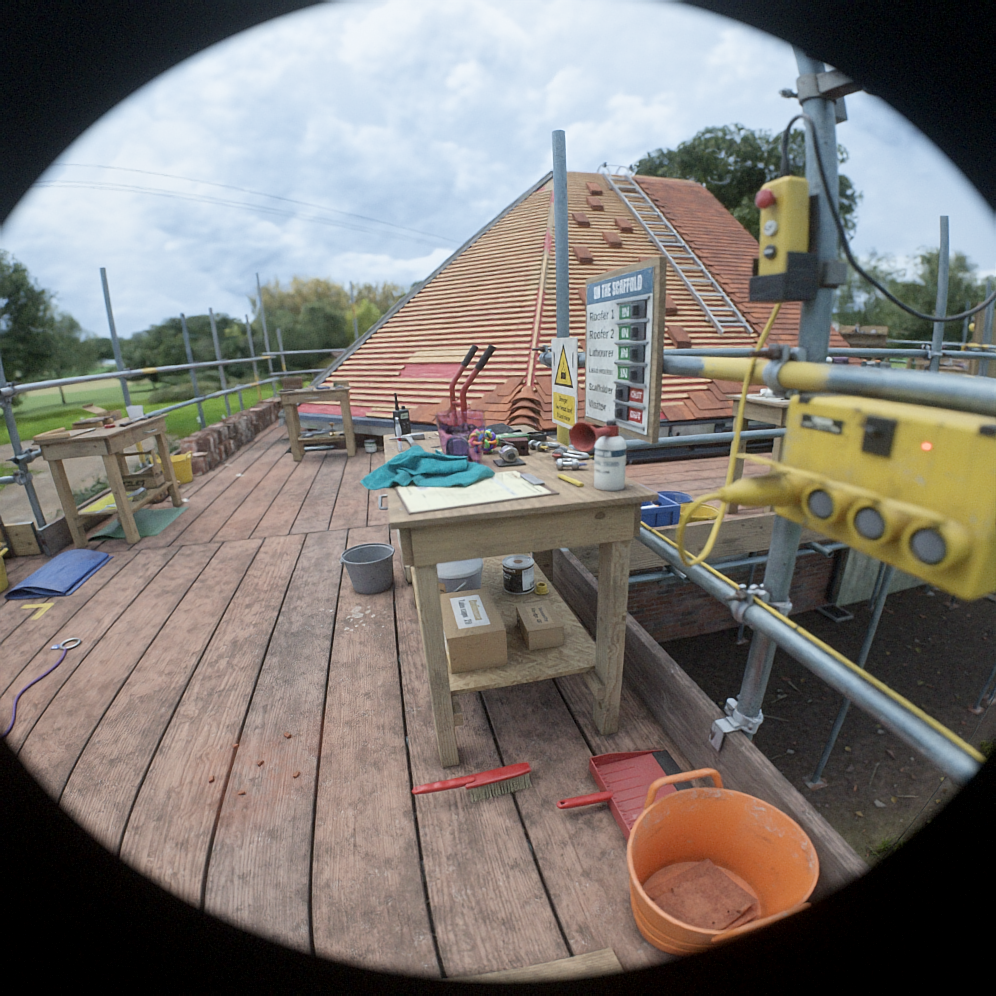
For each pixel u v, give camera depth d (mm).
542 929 787
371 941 754
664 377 4636
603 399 1352
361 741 1299
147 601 2076
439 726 1156
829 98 618
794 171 29564
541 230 5904
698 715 1130
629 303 1146
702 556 776
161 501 3579
